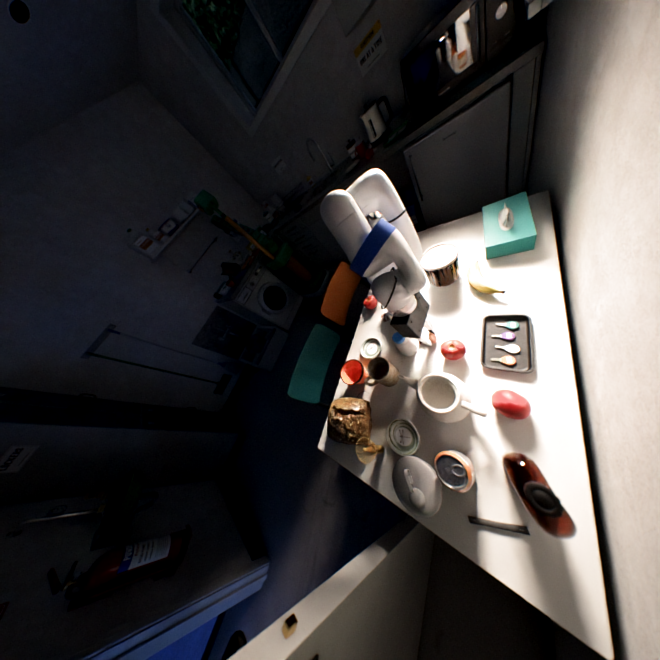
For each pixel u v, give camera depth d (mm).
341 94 1502
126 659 751
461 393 423
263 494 1544
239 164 2340
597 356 346
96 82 1558
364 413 561
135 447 1429
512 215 586
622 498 272
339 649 327
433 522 401
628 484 260
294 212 2140
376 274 523
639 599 237
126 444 1394
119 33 1457
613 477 293
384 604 465
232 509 1566
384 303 436
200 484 1722
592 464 356
